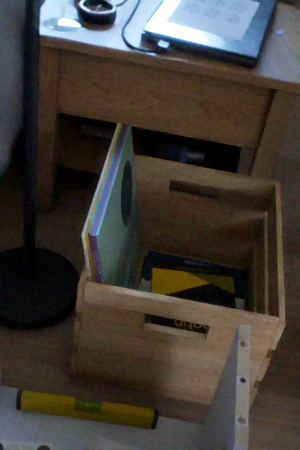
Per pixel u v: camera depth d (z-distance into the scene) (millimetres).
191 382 1089
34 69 942
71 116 1547
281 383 1183
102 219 967
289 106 1208
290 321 1302
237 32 1224
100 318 1013
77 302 995
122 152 1106
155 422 1037
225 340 1008
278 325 972
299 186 1662
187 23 1224
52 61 1210
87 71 1227
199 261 1354
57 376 1127
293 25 1349
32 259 1202
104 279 998
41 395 1028
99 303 990
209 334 1004
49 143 1332
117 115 1281
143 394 1124
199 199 1285
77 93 1260
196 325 1191
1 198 1464
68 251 1365
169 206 1305
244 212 1290
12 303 1200
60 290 1241
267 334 987
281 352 1238
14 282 1236
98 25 1218
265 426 1110
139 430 1048
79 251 1370
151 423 1040
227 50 1162
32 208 1118
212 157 1397
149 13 1292
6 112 1191
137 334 1026
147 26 1190
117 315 1003
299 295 1362
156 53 1150
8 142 1248
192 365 1059
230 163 1400
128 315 1000
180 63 1158
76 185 1537
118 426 1048
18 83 1250
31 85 958
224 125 1264
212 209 1296
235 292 1300
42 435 1018
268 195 1255
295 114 1942
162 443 1036
